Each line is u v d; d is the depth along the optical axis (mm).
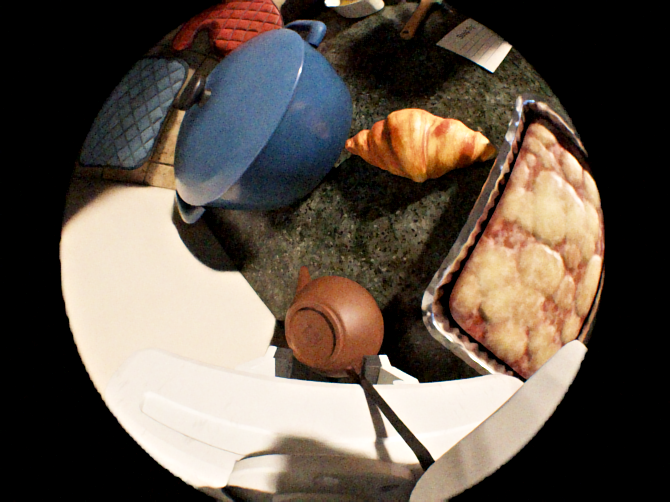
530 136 140
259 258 325
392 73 237
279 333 287
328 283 201
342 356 178
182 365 99
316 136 217
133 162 297
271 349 151
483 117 187
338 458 50
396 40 232
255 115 181
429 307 171
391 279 234
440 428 75
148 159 346
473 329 167
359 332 180
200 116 210
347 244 260
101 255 190
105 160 245
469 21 164
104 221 229
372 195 247
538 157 138
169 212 355
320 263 275
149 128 284
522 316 144
